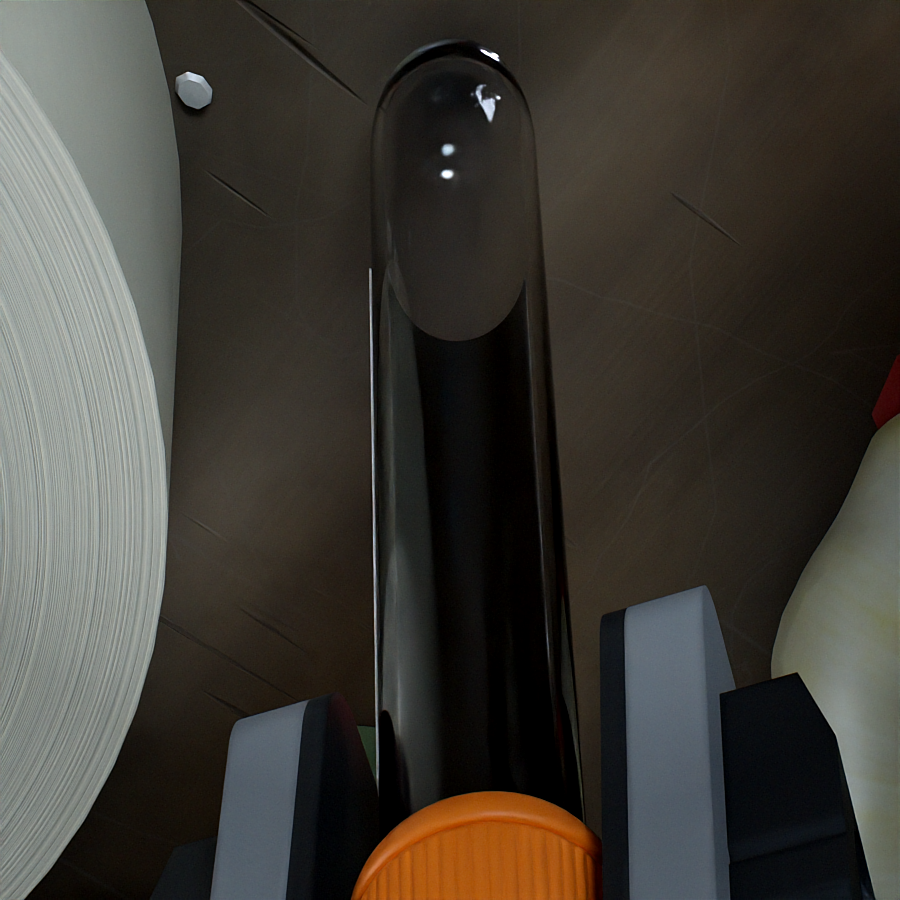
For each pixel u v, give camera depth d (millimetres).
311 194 219
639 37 213
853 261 225
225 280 223
